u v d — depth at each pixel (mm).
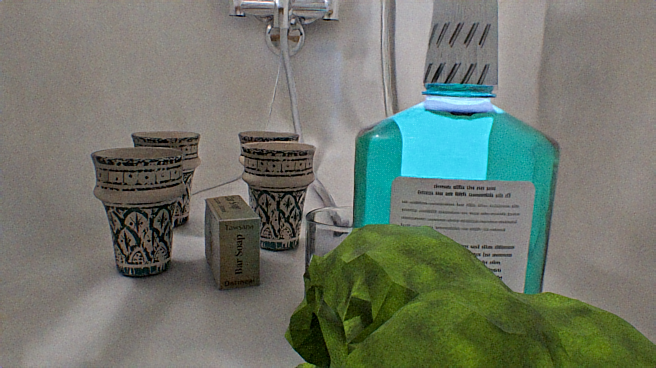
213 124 957
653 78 350
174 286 432
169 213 449
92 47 724
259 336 352
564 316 95
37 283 426
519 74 567
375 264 95
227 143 961
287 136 679
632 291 331
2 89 543
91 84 718
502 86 607
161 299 405
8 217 515
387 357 77
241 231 423
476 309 81
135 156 479
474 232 218
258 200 522
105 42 754
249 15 996
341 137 976
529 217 219
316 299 121
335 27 999
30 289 414
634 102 368
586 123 427
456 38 216
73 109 675
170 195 435
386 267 94
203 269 473
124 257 442
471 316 79
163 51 883
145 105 839
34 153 587
